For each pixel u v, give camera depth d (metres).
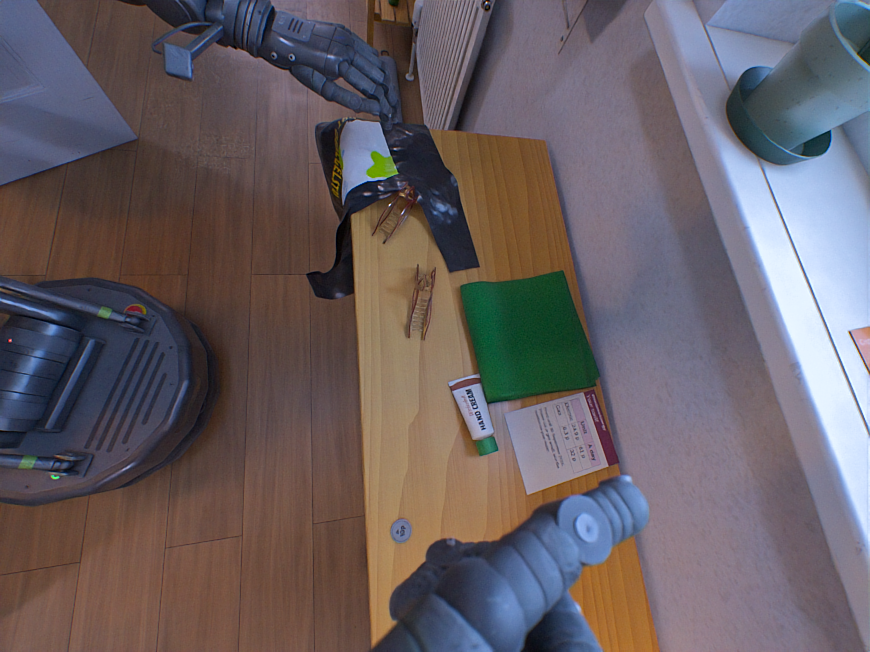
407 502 0.420
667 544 0.445
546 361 0.493
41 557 0.896
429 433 0.448
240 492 1.028
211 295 1.161
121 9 1.381
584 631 0.085
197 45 0.363
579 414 0.499
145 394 0.827
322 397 1.149
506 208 0.573
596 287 0.552
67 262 1.095
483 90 0.955
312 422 1.122
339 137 0.568
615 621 0.434
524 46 0.735
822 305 0.291
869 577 0.234
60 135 1.097
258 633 0.949
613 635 0.429
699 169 0.334
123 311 0.866
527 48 0.724
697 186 0.388
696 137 0.335
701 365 0.392
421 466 0.435
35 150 1.089
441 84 1.080
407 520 0.415
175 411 0.835
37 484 0.741
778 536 0.327
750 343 0.343
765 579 0.339
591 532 0.095
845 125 0.373
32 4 0.849
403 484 0.424
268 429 1.089
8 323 0.718
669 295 0.427
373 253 0.499
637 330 0.477
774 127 0.313
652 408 0.459
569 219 0.612
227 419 1.072
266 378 1.128
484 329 0.476
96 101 1.083
